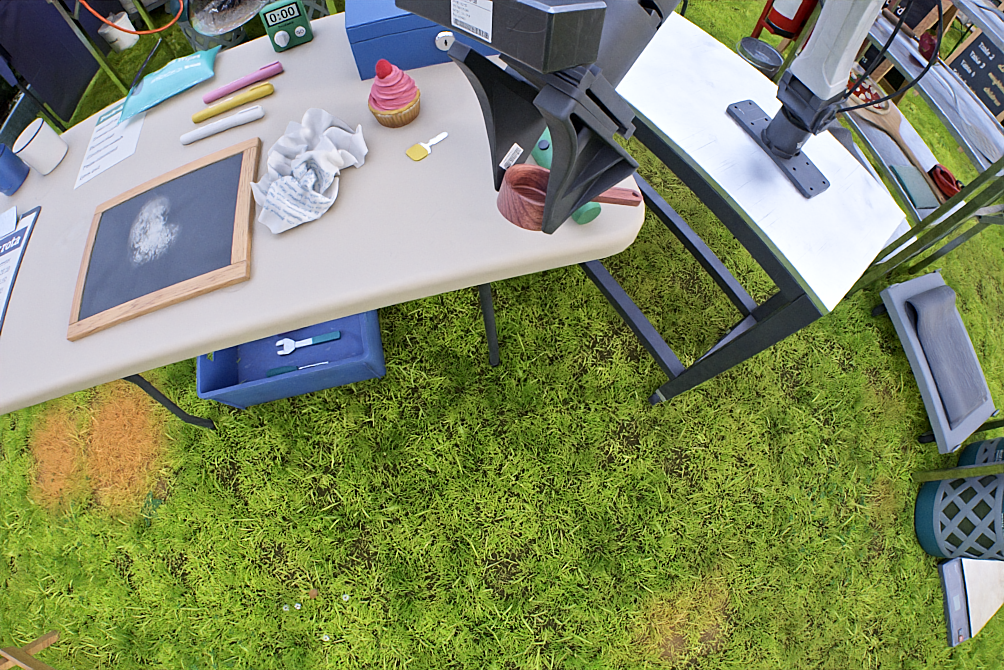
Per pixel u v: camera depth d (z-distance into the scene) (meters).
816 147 0.525
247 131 0.465
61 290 0.389
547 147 0.393
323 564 0.925
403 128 0.452
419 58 0.481
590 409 1.072
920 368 0.927
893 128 0.982
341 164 0.412
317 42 0.537
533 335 1.124
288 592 0.882
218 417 1.048
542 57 0.126
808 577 0.871
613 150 0.230
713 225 1.277
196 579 0.884
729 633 0.846
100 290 0.377
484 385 1.097
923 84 0.704
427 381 1.102
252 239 0.401
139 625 0.813
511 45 0.134
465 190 0.416
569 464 1.016
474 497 0.986
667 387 0.946
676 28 0.630
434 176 0.424
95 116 0.526
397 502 0.992
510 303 1.177
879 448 0.980
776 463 0.994
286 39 0.513
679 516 0.962
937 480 0.879
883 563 0.859
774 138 0.488
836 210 0.480
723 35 1.699
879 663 0.749
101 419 1.045
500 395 1.077
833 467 0.986
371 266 0.386
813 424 1.028
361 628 0.873
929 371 0.916
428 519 0.977
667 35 0.618
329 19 0.564
